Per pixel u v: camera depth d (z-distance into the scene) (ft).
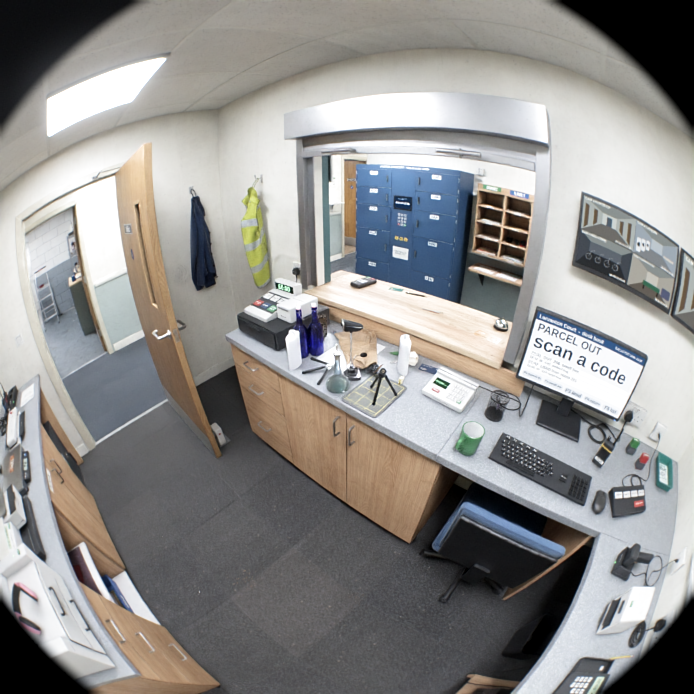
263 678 2.653
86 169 3.891
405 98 2.896
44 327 13.068
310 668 2.974
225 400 8.525
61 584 1.166
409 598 4.160
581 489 2.583
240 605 3.939
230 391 8.862
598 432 3.341
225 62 2.739
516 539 2.376
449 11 1.099
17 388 4.035
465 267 11.214
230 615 3.726
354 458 4.625
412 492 4.060
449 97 2.558
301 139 4.538
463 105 2.525
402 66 2.980
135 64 1.321
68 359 10.352
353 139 4.019
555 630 2.500
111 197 8.128
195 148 5.988
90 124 2.674
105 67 0.881
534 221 2.989
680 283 1.729
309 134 4.085
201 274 7.359
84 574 2.325
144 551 4.459
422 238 10.362
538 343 3.435
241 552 4.880
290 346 4.456
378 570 4.680
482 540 2.616
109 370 9.676
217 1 0.638
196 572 4.357
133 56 1.092
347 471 4.956
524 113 2.113
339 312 5.805
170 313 4.733
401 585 4.395
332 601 4.166
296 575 4.579
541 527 3.657
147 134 4.718
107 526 4.678
